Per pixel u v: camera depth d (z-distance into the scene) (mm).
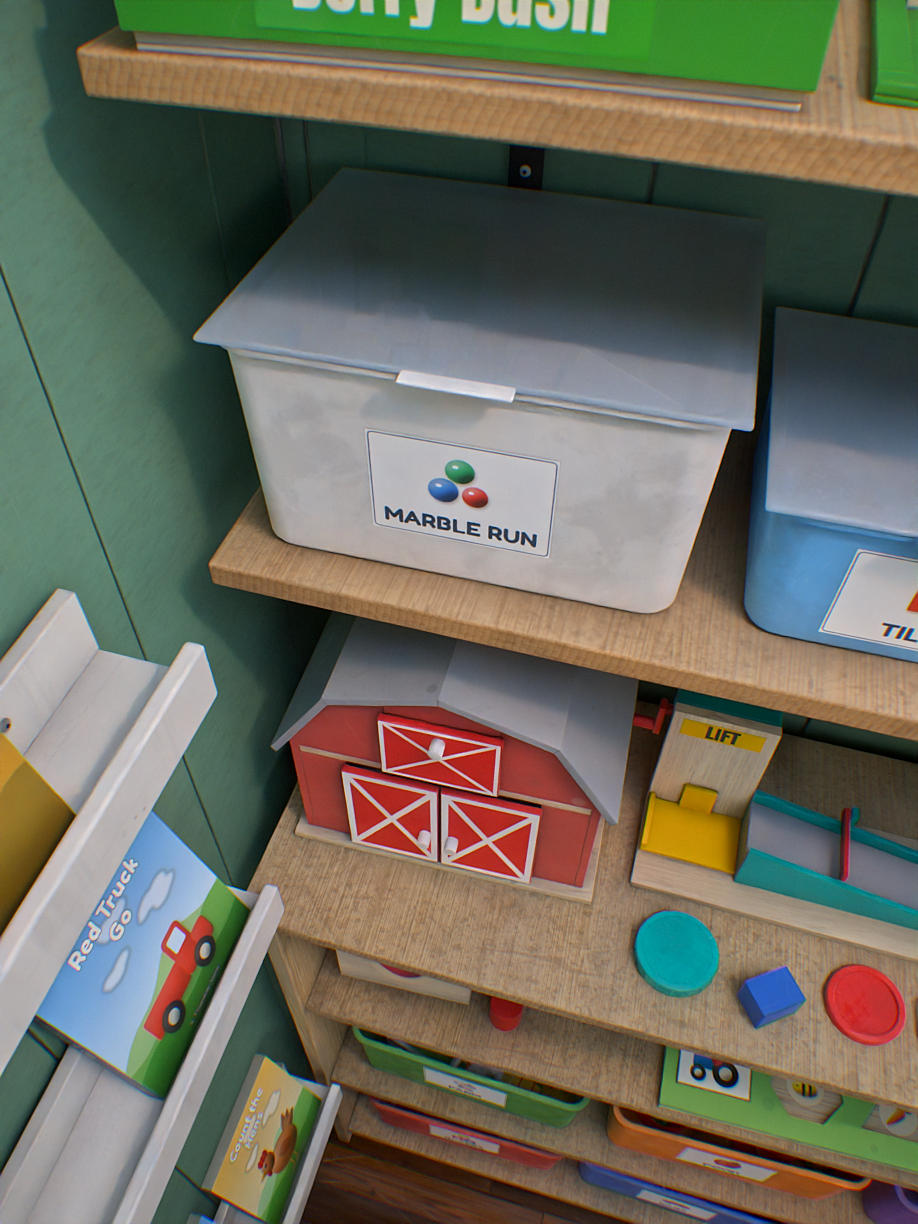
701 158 331
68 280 464
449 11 323
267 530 610
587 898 807
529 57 328
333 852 843
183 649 501
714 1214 1286
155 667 530
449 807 748
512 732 647
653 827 848
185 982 665
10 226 416
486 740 668
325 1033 1139
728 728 768
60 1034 571
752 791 821
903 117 323
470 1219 1414
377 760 739
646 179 602
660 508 491
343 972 1026
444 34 329
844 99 334
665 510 491
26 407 455
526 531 530
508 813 732
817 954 782
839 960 778
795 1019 744
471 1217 1416
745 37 307
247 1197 1025
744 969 773
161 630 642
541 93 332
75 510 514
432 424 489
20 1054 574
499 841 769
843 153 316
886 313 620
